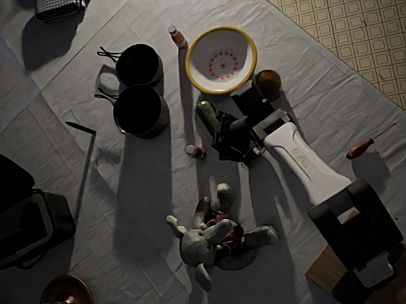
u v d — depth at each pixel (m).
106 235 0.997
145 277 0.940
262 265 0.856
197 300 0.887
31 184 0.968
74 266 1.010
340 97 0.870
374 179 0.815
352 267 0.453
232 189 0.911
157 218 0.960
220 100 0.965
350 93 0.865
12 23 1.257
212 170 0.936
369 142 0.812
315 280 0.801
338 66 0.885
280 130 0.572
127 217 0.986
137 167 1.005
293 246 0.842
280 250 0.850
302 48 0.921
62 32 1.179
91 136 1.071
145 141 1.012
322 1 1.687
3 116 1.192
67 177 1.071
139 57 1.066
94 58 1.120
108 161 1.038
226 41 0.968
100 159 1.047
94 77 1.107
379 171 0.815
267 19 0.965
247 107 0.639
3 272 1.081
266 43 0.954
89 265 0.997
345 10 1.646
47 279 1.030
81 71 1.126
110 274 0.972
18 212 0.962
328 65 0.893
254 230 0.846
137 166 1.006
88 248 1.007
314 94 0.891
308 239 0.835
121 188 1.009
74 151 1.080
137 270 0.951
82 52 1.137
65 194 1.063
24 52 1.215
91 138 1.070
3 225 0.970
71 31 1.168
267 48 0.950
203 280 0.695
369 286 0.621
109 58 1.102
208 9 1.026
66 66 1.146
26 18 1.240
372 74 1.560
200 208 0.859
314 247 0.828
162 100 0.960
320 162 0.489
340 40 1.629
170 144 0.987
